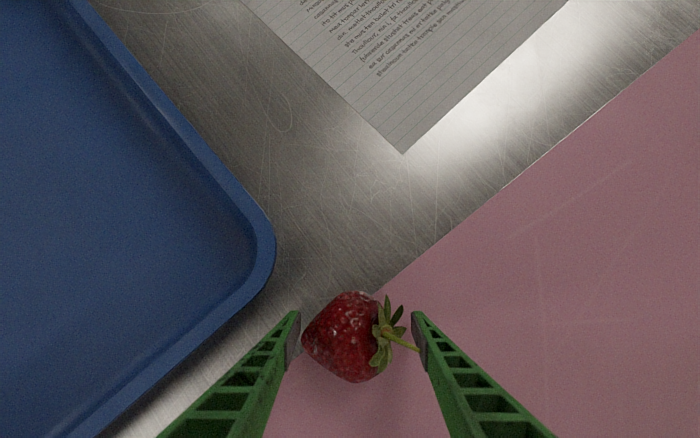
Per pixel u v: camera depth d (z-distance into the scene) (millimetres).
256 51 202
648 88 187
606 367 159
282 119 193
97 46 197
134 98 193
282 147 189
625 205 174
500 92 192
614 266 168
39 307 172
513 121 188
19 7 210
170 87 199
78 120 193
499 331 163
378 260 175
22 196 185
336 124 191
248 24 206
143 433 162
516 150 185
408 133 188
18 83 199
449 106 191
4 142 192
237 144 190
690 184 175
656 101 185
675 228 171
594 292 166
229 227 178
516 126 188
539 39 198
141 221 180
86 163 188
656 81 187
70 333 169
